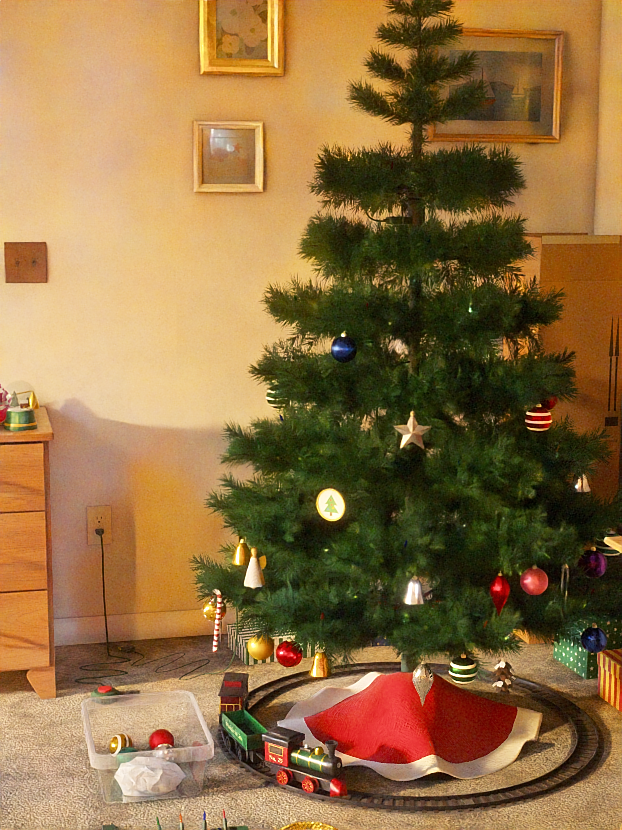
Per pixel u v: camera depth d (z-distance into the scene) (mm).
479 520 3147
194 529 4078
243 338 4023
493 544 2912
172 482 4040
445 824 2887
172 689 3671
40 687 3594
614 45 4049
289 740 3036
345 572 3261
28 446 3473
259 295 4014
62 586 4011
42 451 3483
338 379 3142
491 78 4064
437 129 4049
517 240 3073
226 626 4138
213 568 3283
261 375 3300
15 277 3838
